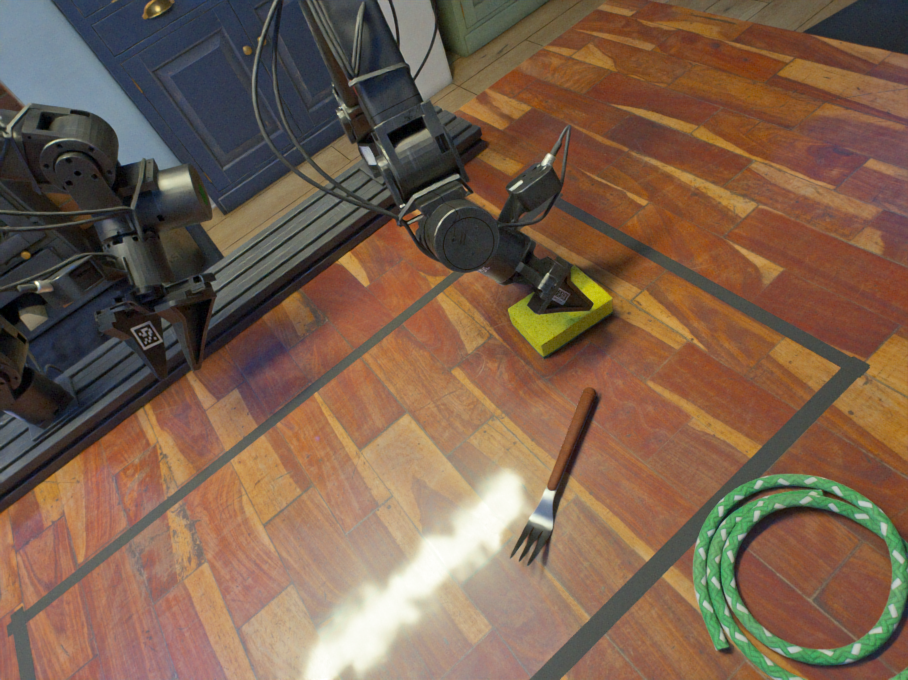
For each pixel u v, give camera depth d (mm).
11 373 670
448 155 526
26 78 1855
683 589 474
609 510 528
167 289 599
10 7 1739
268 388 736
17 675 602
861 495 462
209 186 2276
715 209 697
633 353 615
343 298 794
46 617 633
